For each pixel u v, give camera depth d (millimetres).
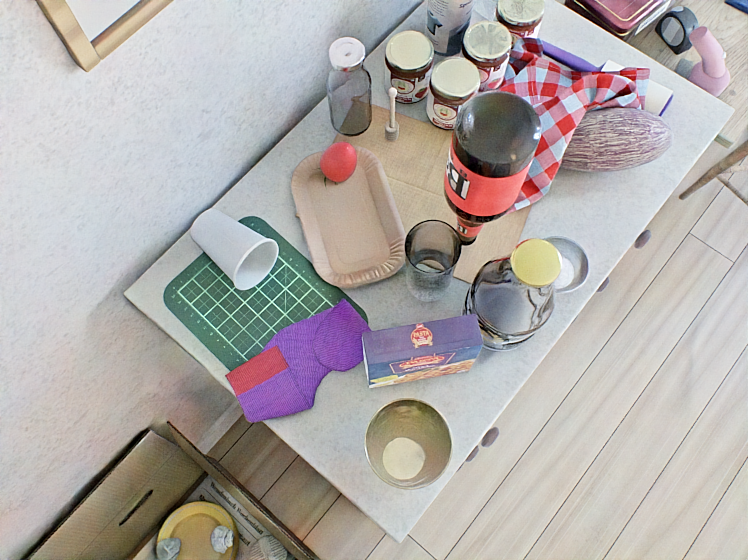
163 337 1148
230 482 1262
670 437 1758
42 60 598
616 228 940
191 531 1664
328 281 897
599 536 1674
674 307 1885
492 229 939
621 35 1254
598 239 935
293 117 1026
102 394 1100
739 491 1707
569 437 1762
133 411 1244
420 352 749
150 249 938
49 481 1147
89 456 1214
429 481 693
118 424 1227
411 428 797
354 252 929
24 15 556
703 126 998
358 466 831
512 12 970
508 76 1021
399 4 1070
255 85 890
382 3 1024
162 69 728
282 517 1703
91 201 772
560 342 1855
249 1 773
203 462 1331
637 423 1772
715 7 1332
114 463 1330
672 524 1681
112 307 955
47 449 1068
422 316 899
